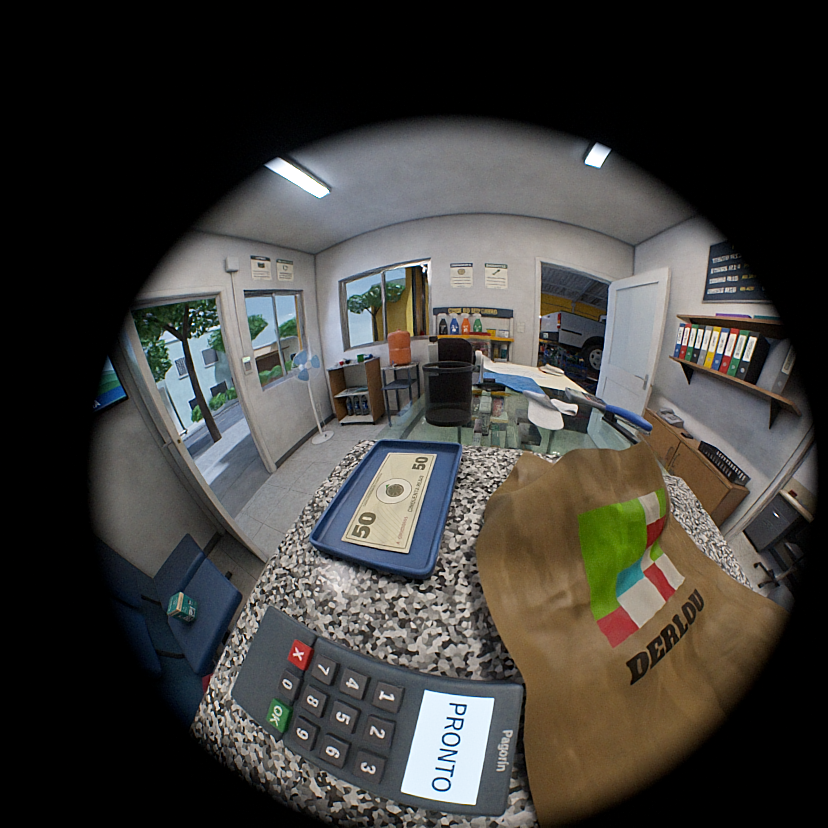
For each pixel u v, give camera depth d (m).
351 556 0.147
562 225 0.787
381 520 0.189
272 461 1.770
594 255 0.923
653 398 1.253
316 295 1.602
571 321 2.484
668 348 0.872
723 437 0.513
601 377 1.870
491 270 1.375
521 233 0.983
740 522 0.371
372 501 0.207
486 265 1.340
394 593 0.139
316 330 1.914
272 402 1.619
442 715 0.053
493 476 0.244
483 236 1.087
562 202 0.489
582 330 2.531
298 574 0.140
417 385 2.378
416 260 1.386
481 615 0.126
